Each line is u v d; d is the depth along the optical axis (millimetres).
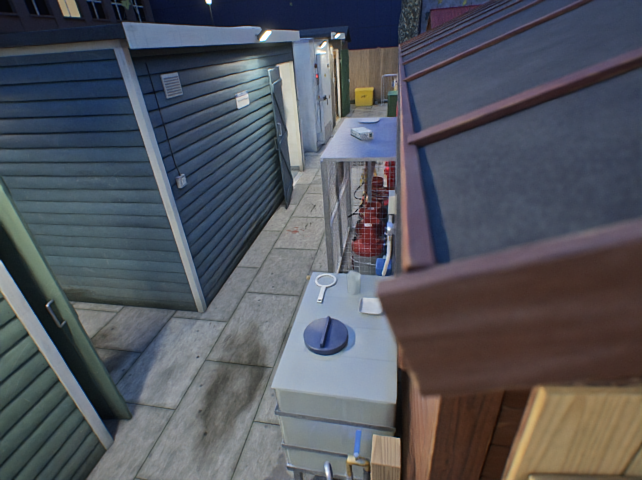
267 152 4968
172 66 2806
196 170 3211
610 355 201
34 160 2881
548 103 395
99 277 3464
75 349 2118
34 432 1817
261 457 2177
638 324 188
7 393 1680
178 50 2876
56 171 2895
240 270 4018
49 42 2309
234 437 2300
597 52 488
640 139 252
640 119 277
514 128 373
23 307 1725
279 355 2878
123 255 3235
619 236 171
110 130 2606
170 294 3380
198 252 3277
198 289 3282
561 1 1212
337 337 1729
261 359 2854
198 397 2583
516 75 572
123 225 3050
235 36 3613
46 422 1877
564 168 261
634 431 348
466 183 308
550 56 586
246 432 2324
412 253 228
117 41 2274
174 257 3126
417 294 206
